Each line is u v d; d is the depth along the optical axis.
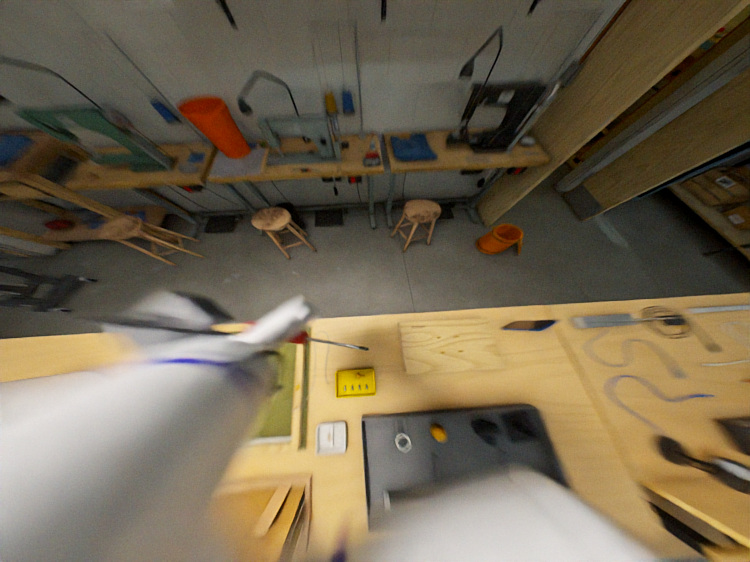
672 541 0.760
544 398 0.495
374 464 0.441
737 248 1.508
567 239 1.759
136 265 1.712
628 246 1.715
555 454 0.429
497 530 0.072
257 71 0.941
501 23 0.837
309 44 0.863
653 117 1.328
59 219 1.647
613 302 0.643
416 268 1.651
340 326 0.585
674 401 0.516
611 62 0.836
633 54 0.770
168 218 1.955
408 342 0.535
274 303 1.532
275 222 1.278
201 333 0.154
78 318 1.503
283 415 0.485
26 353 0.565
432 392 0.505
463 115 0.969
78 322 1.489
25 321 1.500
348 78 0.990
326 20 0.798
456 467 0.436
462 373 0.523
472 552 0.068
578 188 1.836
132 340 0.145
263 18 0.783
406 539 0.076
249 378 0.109
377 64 0.943
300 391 0.489
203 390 0.083
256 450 0.439
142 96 1.010
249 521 0.354
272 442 0.454
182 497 0.053
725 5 0.576
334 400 0.500
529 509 0.077
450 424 0.471
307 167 1.136
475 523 0.076
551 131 1.121
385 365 0.535
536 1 0.778
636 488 0.419
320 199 1.907
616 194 1.569
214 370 0.097
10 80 0.918
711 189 1.649
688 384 0.536
